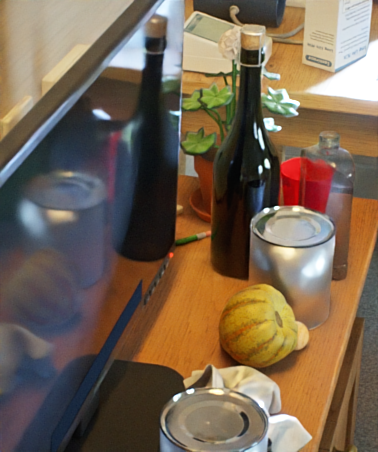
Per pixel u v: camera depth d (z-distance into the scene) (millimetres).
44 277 1094
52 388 1168
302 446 1320
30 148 1010
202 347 1513
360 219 1807
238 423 1193
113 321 1348
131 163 1320
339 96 1841
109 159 1236
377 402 2444
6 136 1009
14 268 1015
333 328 1554
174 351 1505
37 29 1619
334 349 1513
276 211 1572
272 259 1505
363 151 1912
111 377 1430
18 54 1566
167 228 1531
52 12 1664
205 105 1672
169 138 1469
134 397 1399
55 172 1080
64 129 1085
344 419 1916
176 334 1537
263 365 1453
